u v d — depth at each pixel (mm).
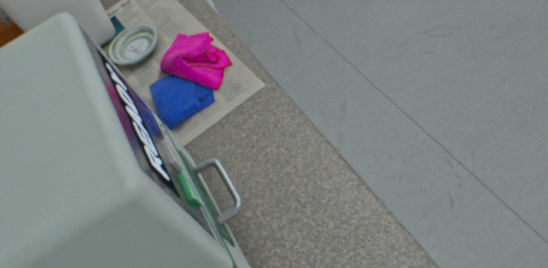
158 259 347
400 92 1712
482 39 1734
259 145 631
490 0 1826
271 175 598
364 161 1598
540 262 1268
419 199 1466
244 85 701
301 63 1944
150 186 300
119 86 418
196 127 683
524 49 1656
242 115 670
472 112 1580
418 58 1774
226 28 790
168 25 842
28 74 377
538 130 1475
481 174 1452
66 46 383
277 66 1976
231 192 513
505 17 1759
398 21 1910
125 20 891
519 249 1301
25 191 304
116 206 285
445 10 1867
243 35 2153
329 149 594
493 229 1351
